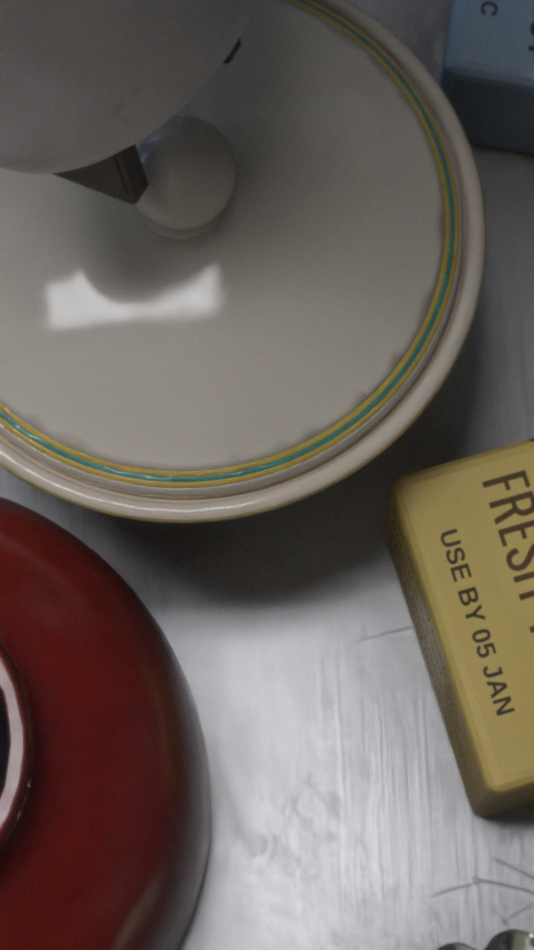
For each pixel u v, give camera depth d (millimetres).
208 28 371
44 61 352
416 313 437
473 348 505
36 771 412
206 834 452
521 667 449
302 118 441
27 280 433
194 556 492
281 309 431
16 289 434
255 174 436
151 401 429
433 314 438
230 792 478
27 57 351
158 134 415
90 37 352
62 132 368
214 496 434
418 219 441
